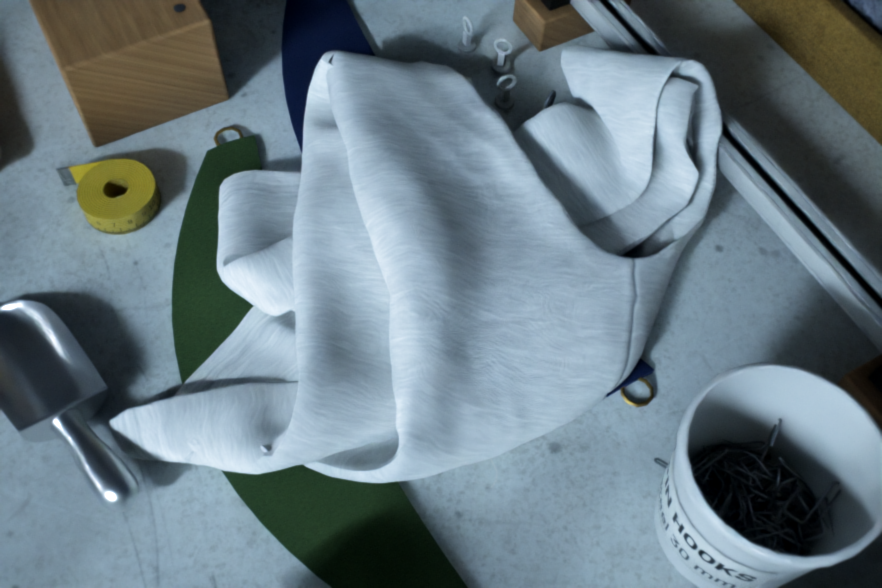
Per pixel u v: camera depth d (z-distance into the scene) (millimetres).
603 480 519
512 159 583
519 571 492
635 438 533
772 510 507
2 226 604
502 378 509
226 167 626
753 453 510
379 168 556
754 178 577
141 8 606
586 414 540
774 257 602
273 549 495
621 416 540
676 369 557
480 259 537
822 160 646
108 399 540
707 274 594
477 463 523
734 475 472
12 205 613
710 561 443
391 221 532
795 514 470
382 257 531
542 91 676
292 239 562
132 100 622
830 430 458
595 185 597
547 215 563
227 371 533
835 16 642
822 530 455
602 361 527
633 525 506
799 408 465
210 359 546
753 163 600
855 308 536
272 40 699
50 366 546
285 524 498
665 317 576
